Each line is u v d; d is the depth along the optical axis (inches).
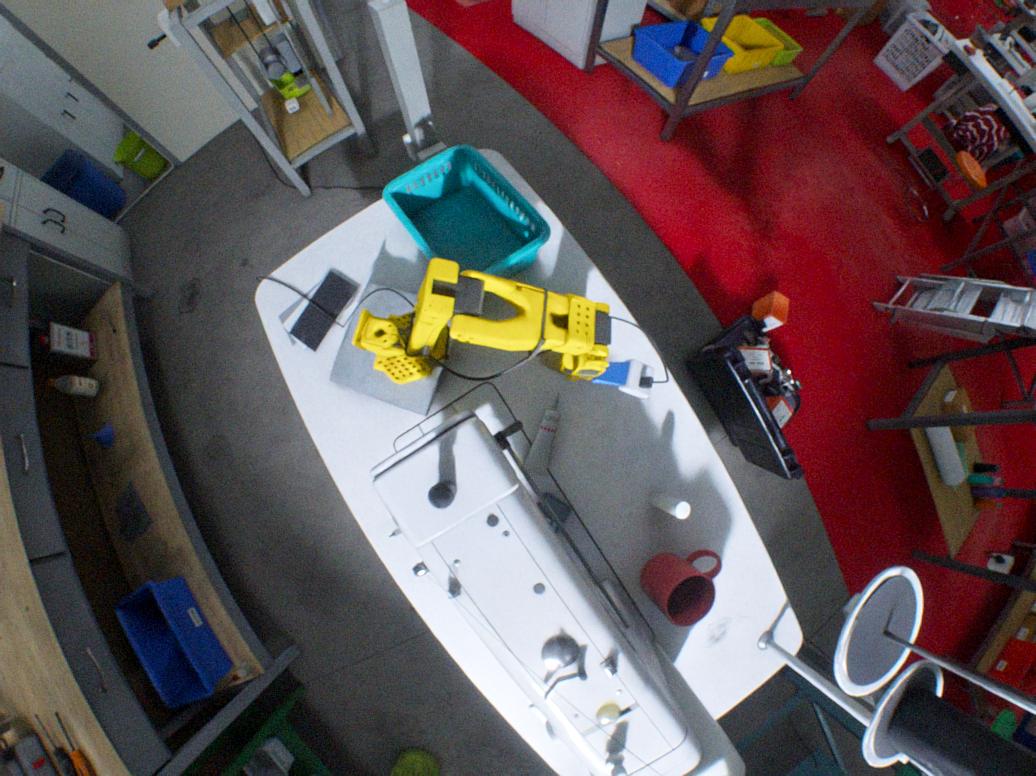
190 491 48.41
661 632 18.16
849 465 48.01
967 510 37.33
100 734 13.49
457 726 43.29
